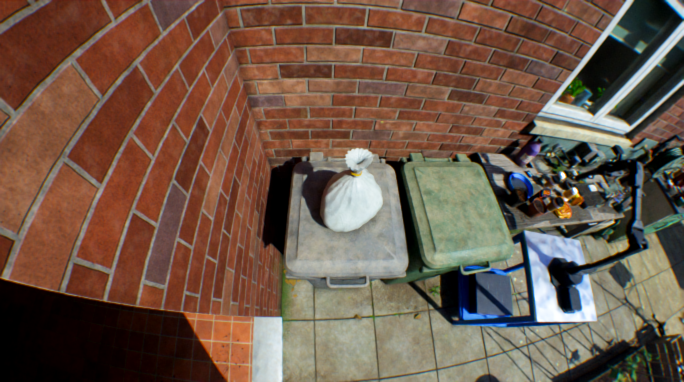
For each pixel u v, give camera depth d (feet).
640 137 3.903
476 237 2.946
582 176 2.944
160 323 4.621
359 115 3.579
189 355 4.364
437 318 5.256
